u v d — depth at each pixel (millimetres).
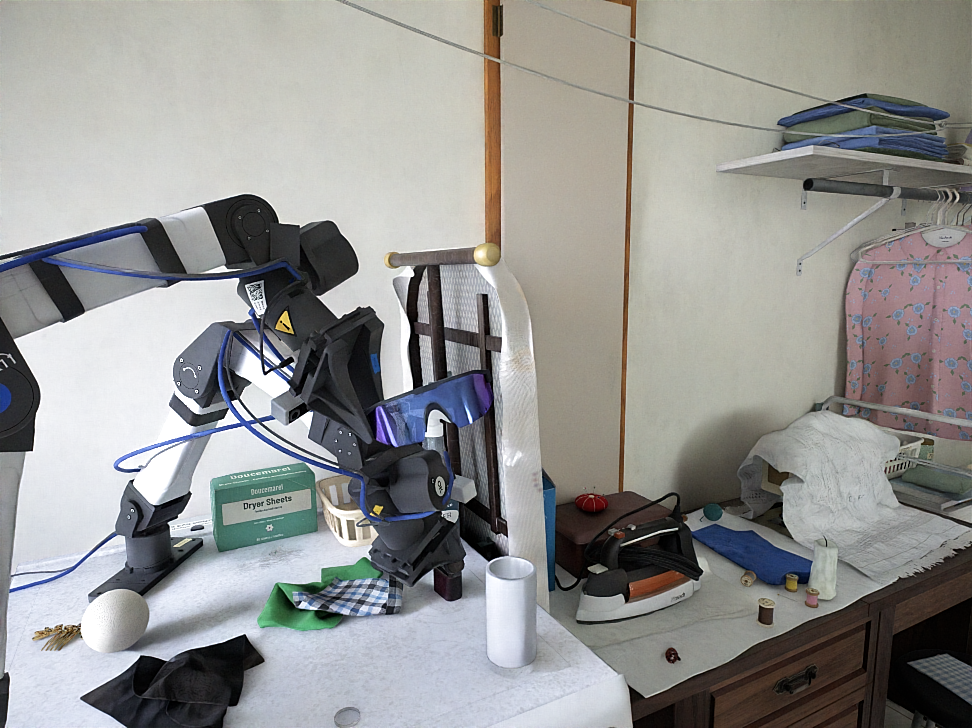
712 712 1108
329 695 684
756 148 1836
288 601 873
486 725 640
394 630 807
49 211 1060
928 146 1749
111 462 1153
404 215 1356
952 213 2376
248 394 1252
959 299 1870
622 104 1547
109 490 1158
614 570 1201
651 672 1046
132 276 482
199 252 561
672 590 1241
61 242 488
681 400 1826
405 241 1365
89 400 1124
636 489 1788
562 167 1489
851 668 1300
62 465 1117
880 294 2041
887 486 1718
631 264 1672
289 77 1211
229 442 1247
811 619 1201
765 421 2018
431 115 1356
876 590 1307
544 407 1555
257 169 1205
